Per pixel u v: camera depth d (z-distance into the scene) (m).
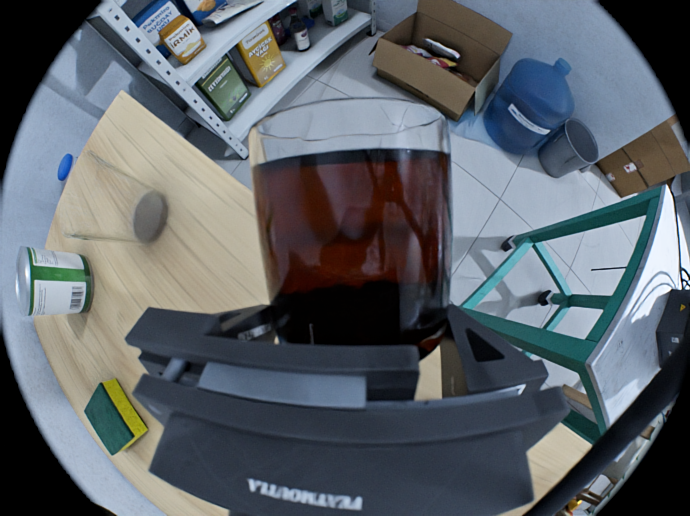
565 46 0.482
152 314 0.072
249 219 0.207
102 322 0.210
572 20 0.354
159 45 0.460
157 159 0.219
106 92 0.510
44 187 0.446
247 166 1.003
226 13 0.484
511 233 0.929
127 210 0.217
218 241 0.207
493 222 0.936
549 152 0.849
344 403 0.051
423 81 0.841
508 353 0.082
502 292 0.915
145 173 0.219
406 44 0.971
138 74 0.586
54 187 0.499
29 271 0.111
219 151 1.017
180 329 0.067
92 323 0.211
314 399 0.052
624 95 0.417
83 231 0.221
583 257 0.901
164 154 0.219
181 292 0.206
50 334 0.217
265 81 0.882
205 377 0.056
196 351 0.060
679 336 0.122
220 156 1.015
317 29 0.908
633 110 0.423
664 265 0.185
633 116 0.442
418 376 0.056
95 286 0.214
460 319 0.102
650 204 0.232
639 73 0.273
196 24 0.526
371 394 0.061
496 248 0.929
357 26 0.900
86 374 0.207
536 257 0.916
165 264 0.209
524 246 0.723
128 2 0.289
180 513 0.186
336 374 0.057
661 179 0.544
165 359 0.069
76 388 0.207
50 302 0.142
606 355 0.187
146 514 0.163
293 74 0.889
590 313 0.877
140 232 0.213
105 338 0.208
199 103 0.607
